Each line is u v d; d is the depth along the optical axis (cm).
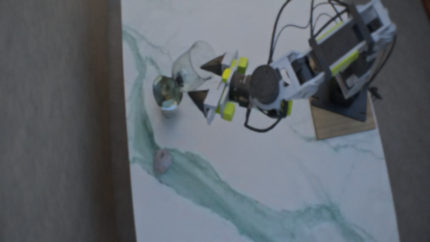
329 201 110.9
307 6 131.5
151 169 109.3
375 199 112.2
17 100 66.2
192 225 105.6
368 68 95.8
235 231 106.1
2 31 59.1
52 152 88.1
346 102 115.9
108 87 200.4
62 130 99.7
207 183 109.5
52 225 80.9
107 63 202.7
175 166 110.2
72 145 110.0
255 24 126.9
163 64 119.4
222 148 113.0
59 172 92.6
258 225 107.1
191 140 112.9
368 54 87.2
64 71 106.5
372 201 112.0
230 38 124.3
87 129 135.3
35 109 77.3
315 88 82.4
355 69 99.8
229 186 109.8
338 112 117.7
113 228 169.9
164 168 106.0
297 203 110.0
